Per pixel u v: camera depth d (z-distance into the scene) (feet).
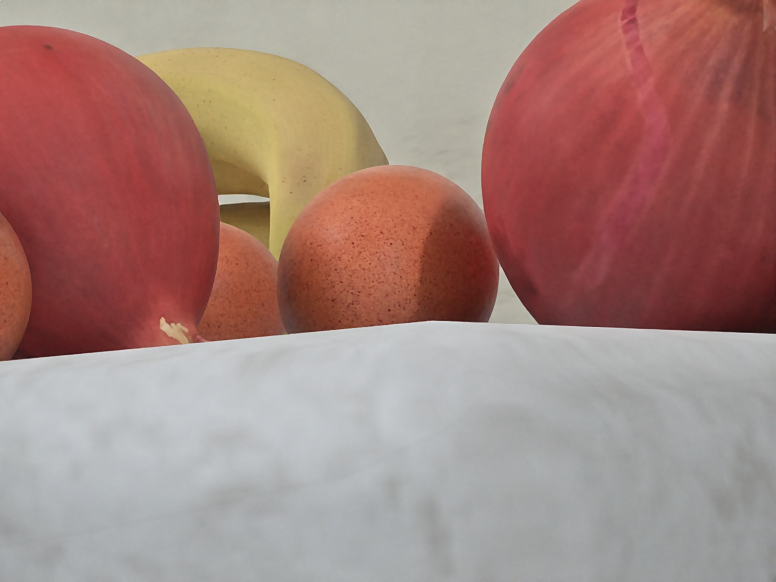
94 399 0.570
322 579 0.511
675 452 0.563
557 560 0.510
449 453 0.506
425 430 0.509
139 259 1.275
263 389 0.539
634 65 1.208
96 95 1.289
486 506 0.504
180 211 1.300
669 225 1.205
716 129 1.193
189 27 3.326
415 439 0.509
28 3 3.508
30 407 0.581
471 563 0.503
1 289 1.146
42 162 1.256
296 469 0.520
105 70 1.310
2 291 1.146
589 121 1.212
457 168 3.060
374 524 0.506
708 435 0.584
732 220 1.204
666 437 0.562
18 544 0.563
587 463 0.523
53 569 0.557
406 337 0.537
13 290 1.155
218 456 0.534
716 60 1.197
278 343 0.564
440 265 1.377
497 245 1.301
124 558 0.544
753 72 1.198
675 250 1.211
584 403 0.531
